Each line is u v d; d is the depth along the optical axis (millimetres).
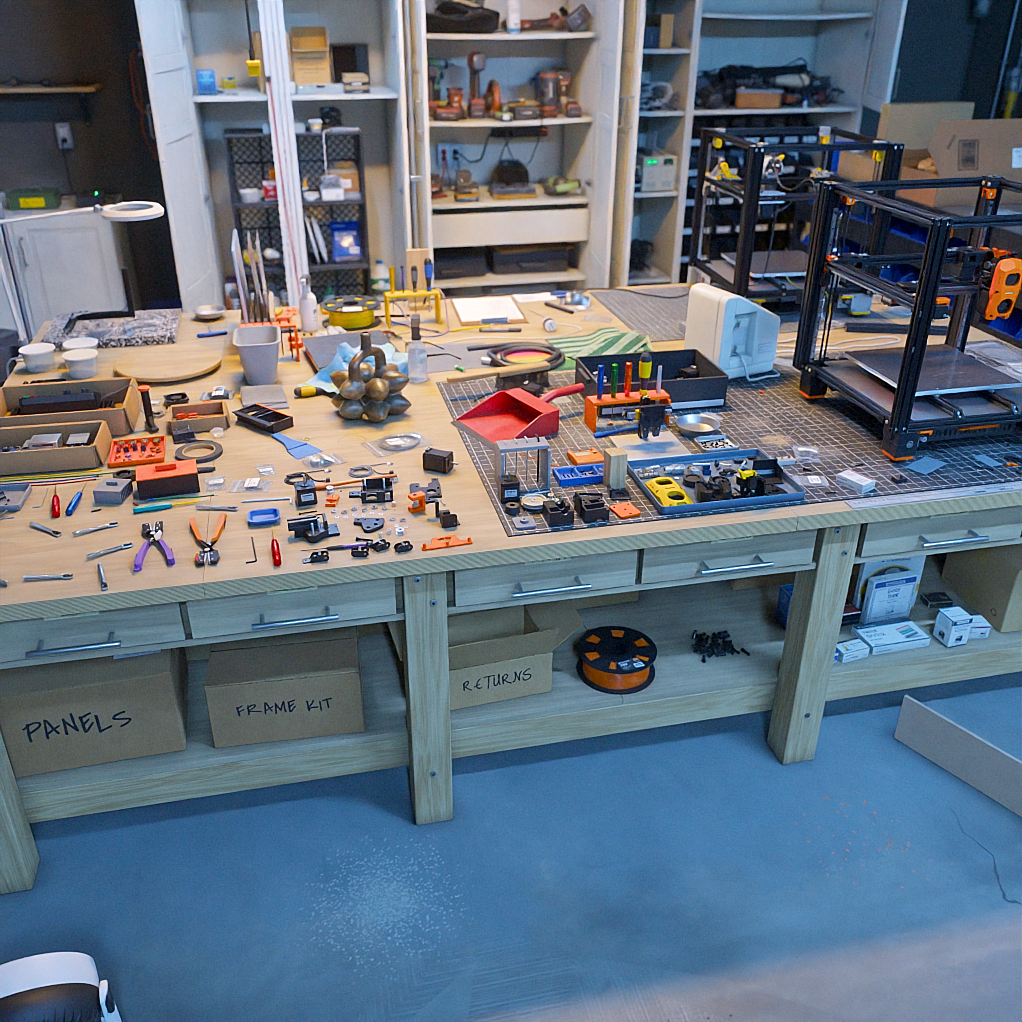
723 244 5920
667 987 1906
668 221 5402
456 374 2812
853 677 2496
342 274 5578
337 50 5020
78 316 3175
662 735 2558
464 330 3185
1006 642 2567
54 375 2798
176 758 2168
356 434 2424
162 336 3038
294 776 2240
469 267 5269
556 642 2335
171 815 2304
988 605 2641
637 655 2409
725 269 3475
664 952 1976
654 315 3330
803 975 1930
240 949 1980
